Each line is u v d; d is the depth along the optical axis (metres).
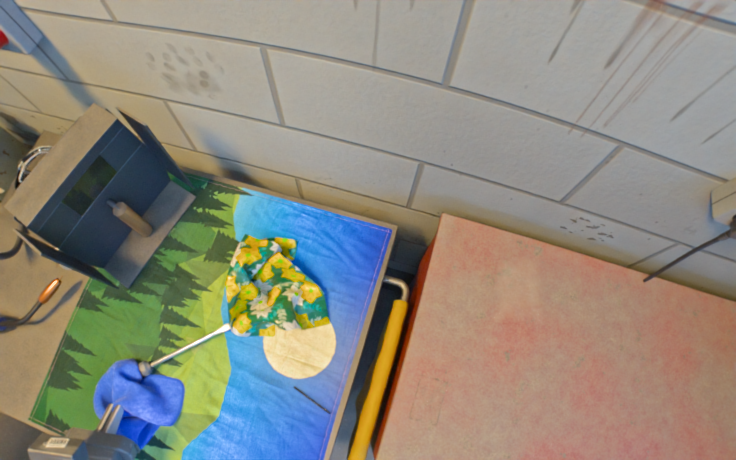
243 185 0.852
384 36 0.465
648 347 0.686
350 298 0.777
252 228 0.820
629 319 0.703
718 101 0.379
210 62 0.600
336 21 0.462
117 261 0.787
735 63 0.335
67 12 0.554
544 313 0.707
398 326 0.790
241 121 0.747
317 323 0.755
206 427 0.694
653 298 0.717
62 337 0.737
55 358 0.723
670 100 0.403
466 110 0.545
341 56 0.518
